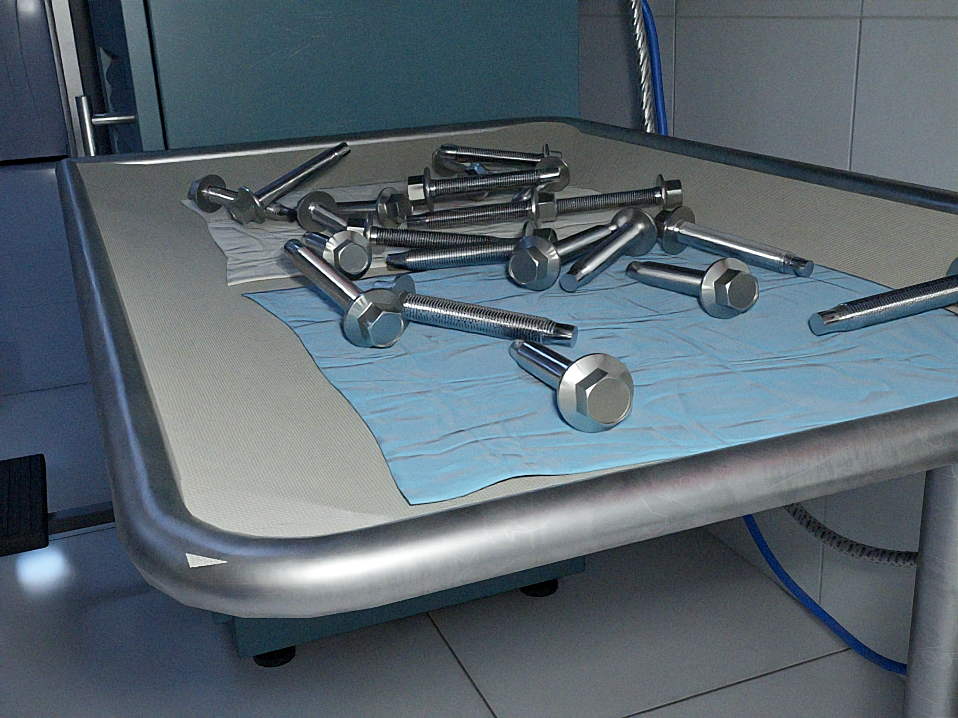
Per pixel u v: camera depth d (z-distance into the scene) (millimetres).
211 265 619
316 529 245
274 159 868
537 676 1048
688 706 996
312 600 225
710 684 1025
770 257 540
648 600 1168
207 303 517
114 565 1294
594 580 1212
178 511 248
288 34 890
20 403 1842
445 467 337
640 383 403
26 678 1085
